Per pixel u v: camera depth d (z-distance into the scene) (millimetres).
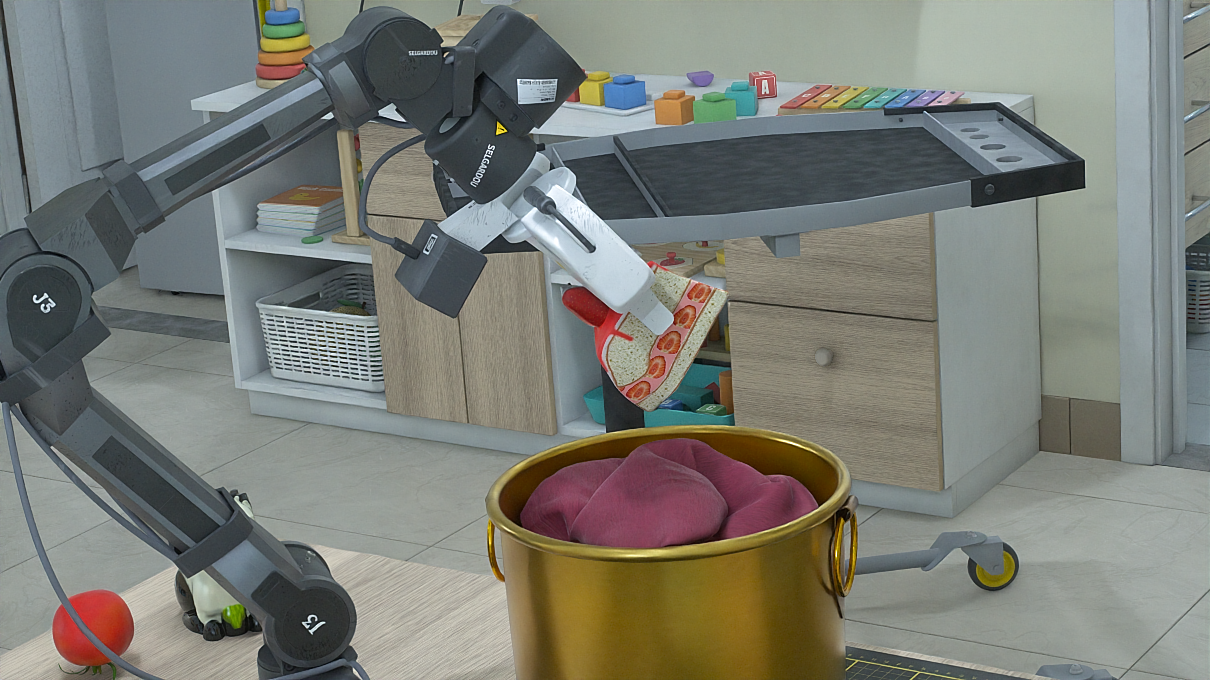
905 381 4143
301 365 4907
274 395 4969
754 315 4264
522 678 1783
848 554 4109
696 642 1694
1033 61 4307
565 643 1723
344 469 4668
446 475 4598
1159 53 4200
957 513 4238
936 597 3920
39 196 5857
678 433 1895
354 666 1763
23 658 2042
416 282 1732
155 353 5451
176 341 5526
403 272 1766
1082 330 4397
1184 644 3694
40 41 5807
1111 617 3803
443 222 1759
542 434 4577
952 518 4224
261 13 5518
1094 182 4309
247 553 1727
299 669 1760
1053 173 3285
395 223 4623
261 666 1779
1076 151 4311
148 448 1698
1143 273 4294
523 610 1752
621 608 1692
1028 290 4375
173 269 5840
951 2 4358
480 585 2118
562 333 4541
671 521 1720
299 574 1740
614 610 1694
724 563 1682
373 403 4796
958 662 1909
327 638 1751
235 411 5036
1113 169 4284
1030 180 3275
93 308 1665
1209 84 4733
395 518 4410
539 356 4531
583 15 4767
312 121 1683
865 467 4230
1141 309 4314
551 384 4545
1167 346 4359
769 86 4431
